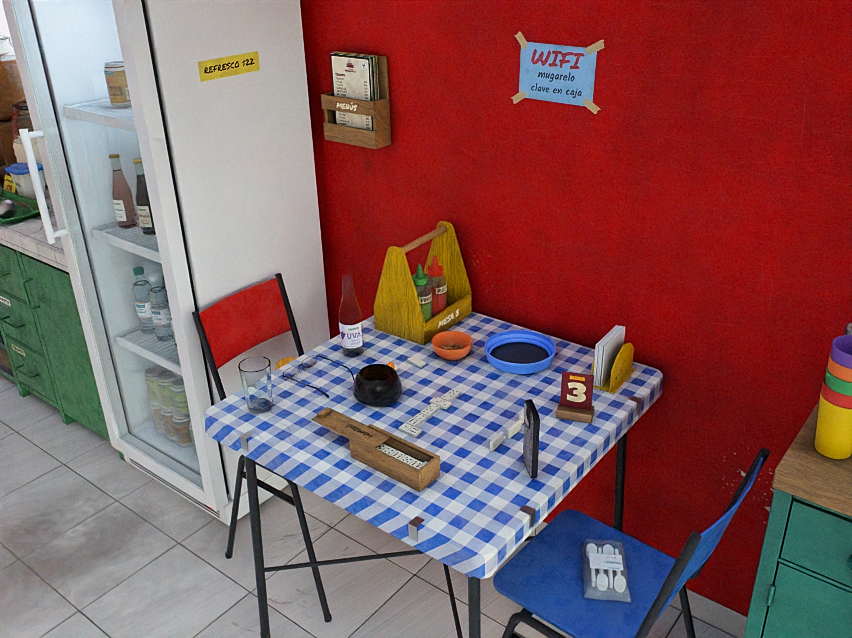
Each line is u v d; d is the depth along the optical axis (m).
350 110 2.243
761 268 1.750
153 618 2.276
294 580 2.390
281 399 1.911
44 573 2.446
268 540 2.545
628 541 1.863
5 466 2.932
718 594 2.153
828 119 1.559
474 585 1.563
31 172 2.305
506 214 2.125
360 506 1.594
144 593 2.362
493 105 2.025
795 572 1.519
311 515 2.649
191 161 2.090
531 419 1.568
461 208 2.214
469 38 1.997
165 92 1.979
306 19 2.315
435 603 2.296
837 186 1.594
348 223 2.523
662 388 2.022
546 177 2.006
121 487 2.804
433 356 2.075
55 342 2.922
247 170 2.244
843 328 1.688
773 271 1.736
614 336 1.910
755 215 1.716
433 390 1.928
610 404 1.854
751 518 2.000
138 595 2.355
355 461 1.687
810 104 1.569
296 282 2.515
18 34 2.181
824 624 1.520
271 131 2.276
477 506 1.550
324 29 2.286
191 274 2.201
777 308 1.761
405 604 2.296
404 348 2.118
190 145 2.075
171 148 2.043
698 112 1.710
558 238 2.051
